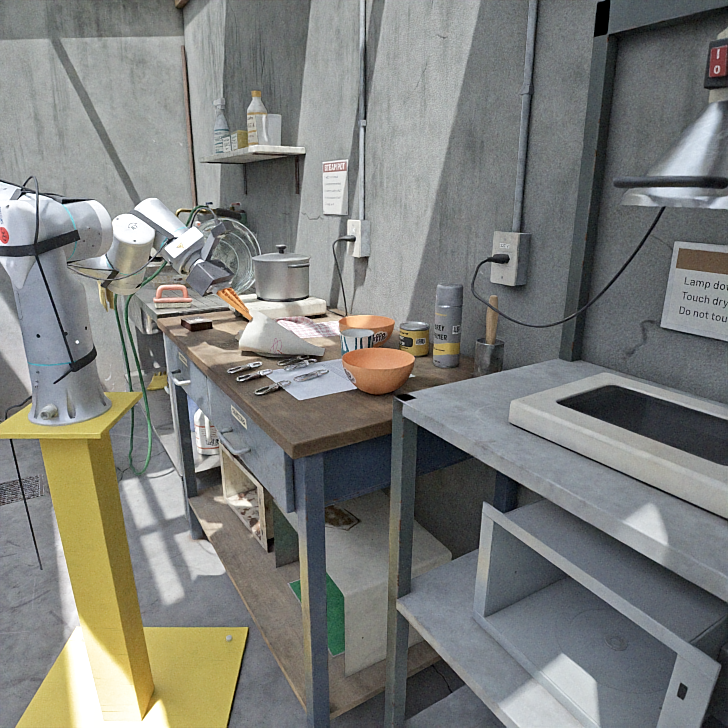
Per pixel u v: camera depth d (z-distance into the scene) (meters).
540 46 1.047
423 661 1.280
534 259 1.152
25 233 0.892
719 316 0.834
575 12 0.969
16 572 1.836
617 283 0.993
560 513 0.858
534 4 1.026
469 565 1.072
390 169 1.547
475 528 1.474
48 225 0.926
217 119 2.396
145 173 3.147
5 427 1.002
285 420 0.983
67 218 0.963
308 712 1.141
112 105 2.958
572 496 0.594
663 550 0.507
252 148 1.905
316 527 0.976
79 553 1.136
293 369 1.257
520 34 1.083
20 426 1.007
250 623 1.637
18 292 0.954
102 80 2.898
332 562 1.266
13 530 2.073
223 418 1.278
